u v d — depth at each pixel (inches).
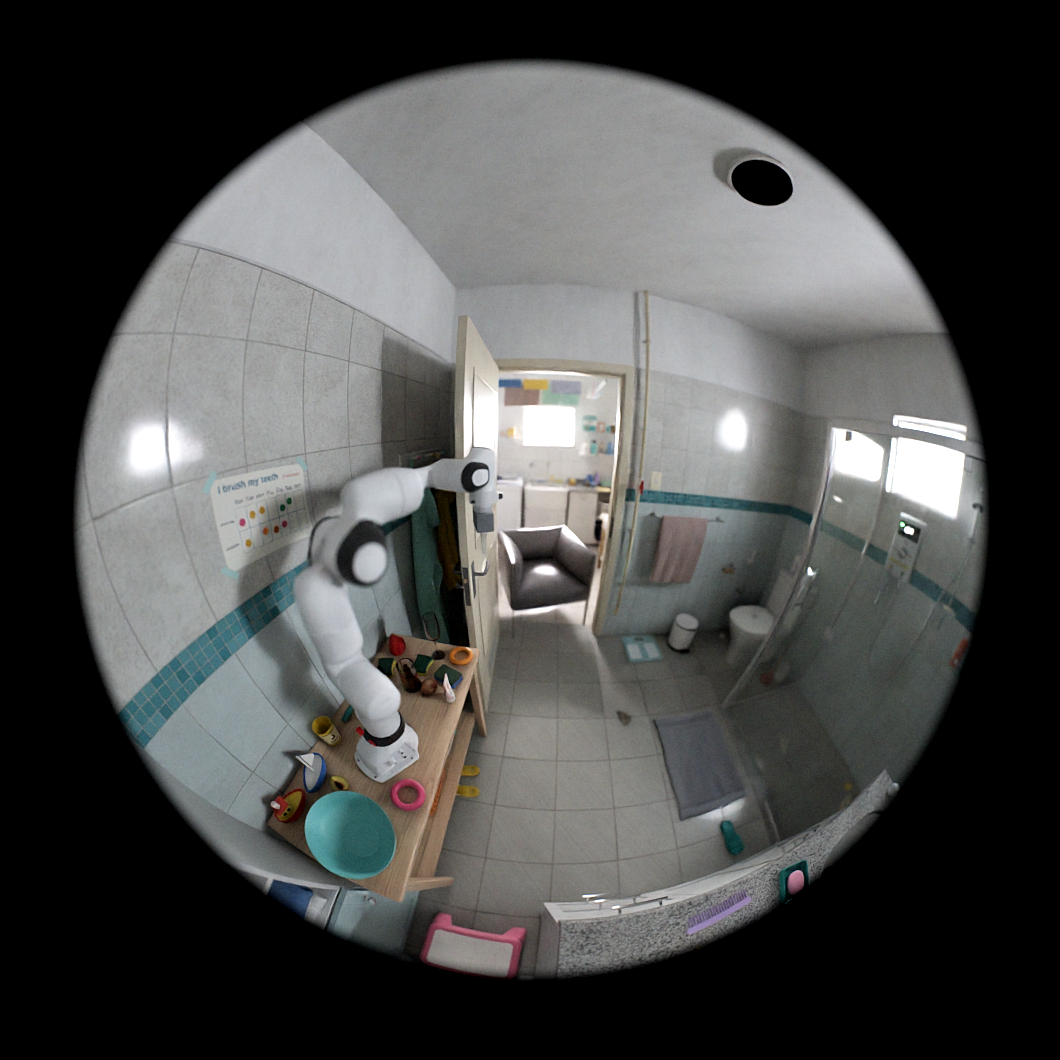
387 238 23.31
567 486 163.20
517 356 59.64
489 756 43.23
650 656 71.59
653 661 70.50
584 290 52.14
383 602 39.89
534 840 25.03
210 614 10.40
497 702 58.06
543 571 87.06
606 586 77.03
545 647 78.60
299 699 18.68
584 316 54.73
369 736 18.63
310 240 11.80
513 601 77.39
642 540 72.04
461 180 17.04
